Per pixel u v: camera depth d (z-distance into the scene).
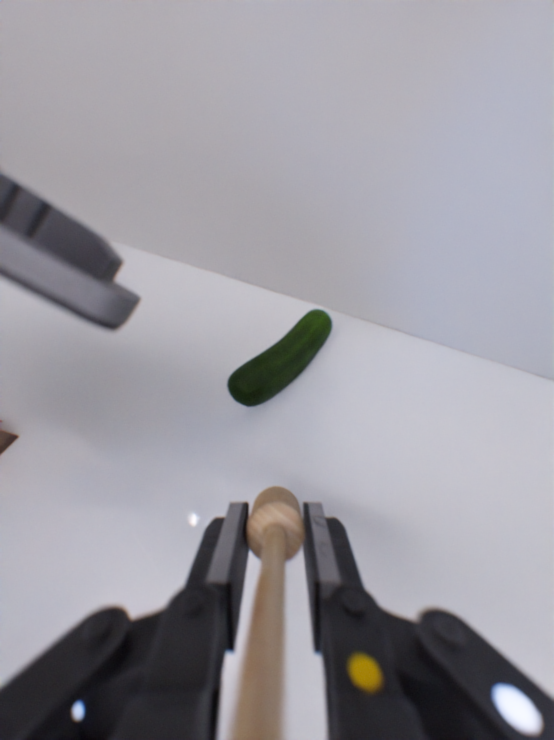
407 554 0.248
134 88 0.246
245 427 0.307
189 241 0.382
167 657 0.055
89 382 0.339
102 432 0.310
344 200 0.251
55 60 0.254
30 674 0.052
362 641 0.057
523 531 0.253
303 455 0.291
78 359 0.355
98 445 0.304
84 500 0.279
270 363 0.285
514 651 0.217
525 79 0.155
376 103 0.189
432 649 0.056
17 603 0.242
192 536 0.261
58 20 0.226
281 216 0.291
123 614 0.063
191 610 0.063
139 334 0.369
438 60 0.162
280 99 0.209
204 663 0.054
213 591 0.069
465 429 0.297
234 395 0.278
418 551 0.249
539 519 0.257
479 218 0.219
